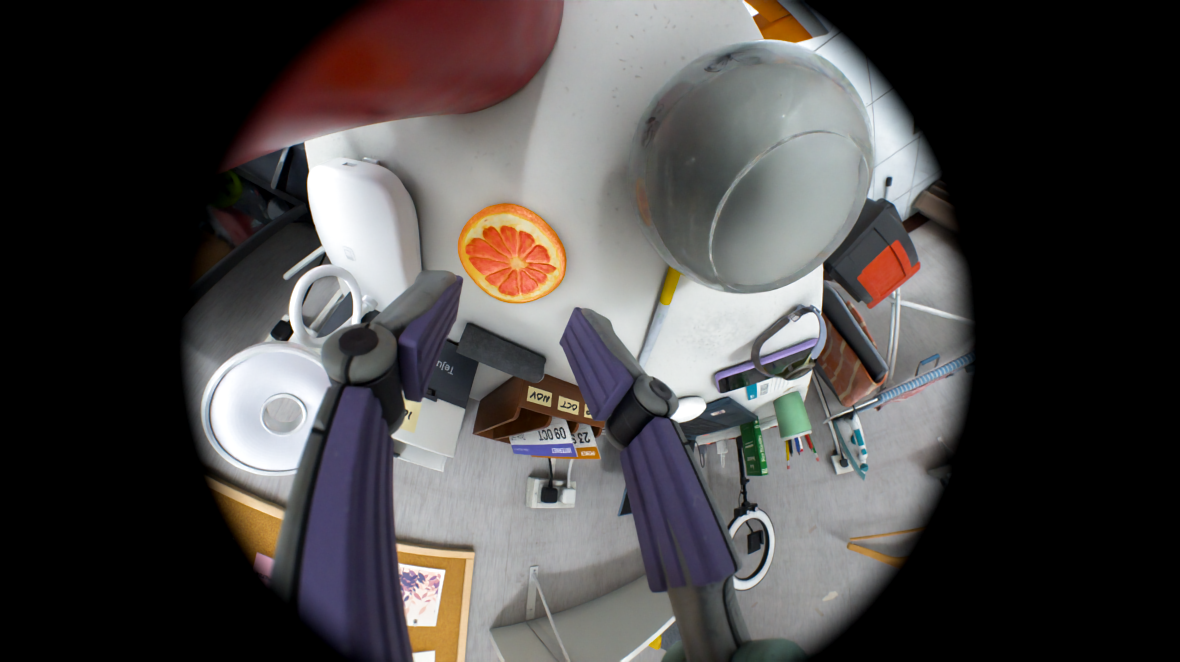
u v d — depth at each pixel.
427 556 0.205
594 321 0.065
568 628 0.205
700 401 0.285
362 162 0.055
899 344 0.331
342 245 0.073
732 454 0.904
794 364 0.118
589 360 0.058
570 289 0.148
